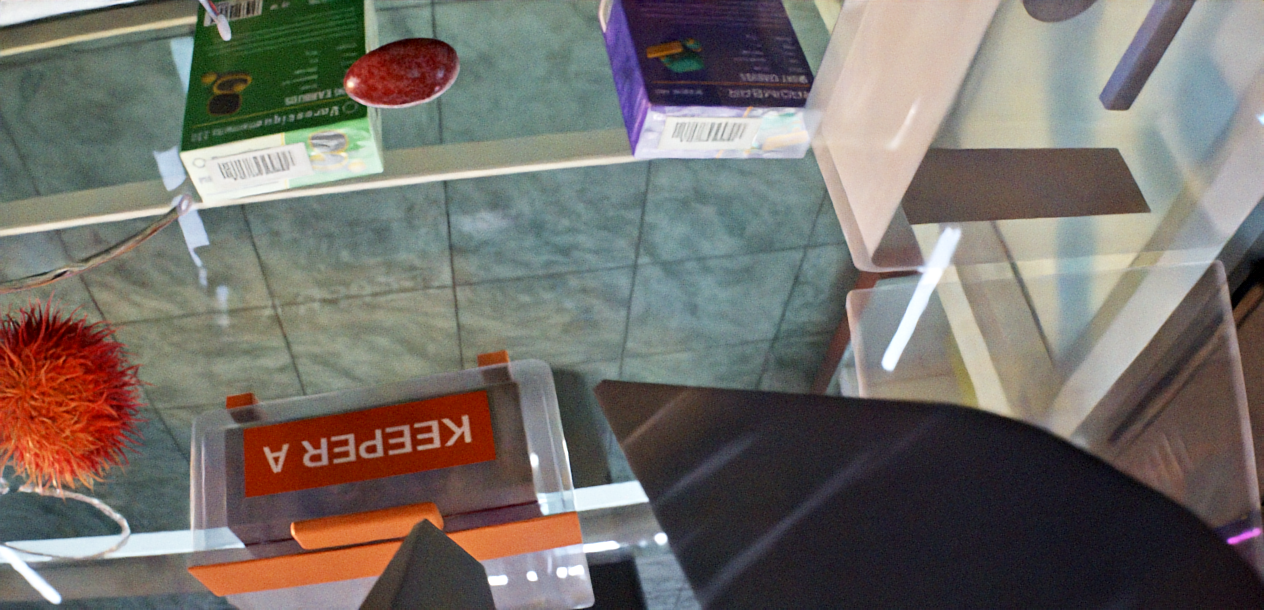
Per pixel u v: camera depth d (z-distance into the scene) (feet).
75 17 2.319
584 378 7.691
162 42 4.451
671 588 12.195
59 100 4.555
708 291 7.053
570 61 5.123
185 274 5.844
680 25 1.648
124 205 1.955
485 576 0.375
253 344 6.556
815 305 7.468
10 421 0.880
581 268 6.567
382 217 5.804
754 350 7.829
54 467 0.930
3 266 5.410
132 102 4.695
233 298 6.124
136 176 5.108
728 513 0.216
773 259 6.887
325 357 6.837
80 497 1.249
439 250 6.148
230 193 1.502
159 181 1.994
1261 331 1.487
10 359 0.877
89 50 4.367
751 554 0.196
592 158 2.109
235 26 1.551
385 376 7.168
